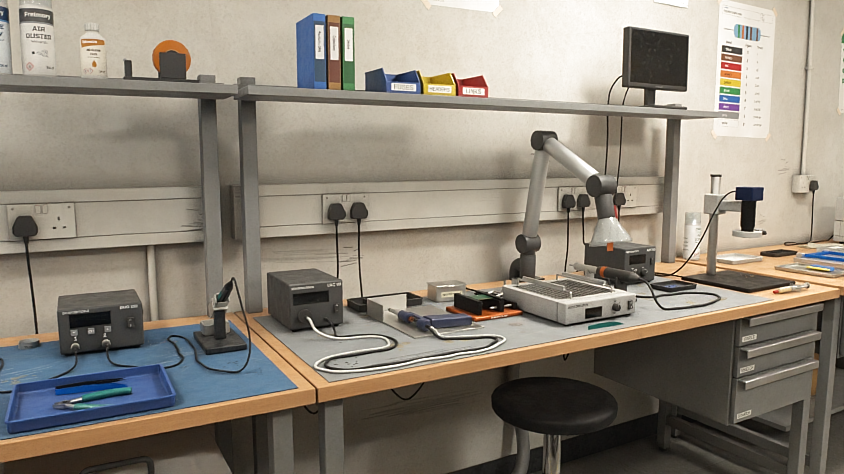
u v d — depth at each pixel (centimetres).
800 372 197.7
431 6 203.7
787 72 300.6
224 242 179.6
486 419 232.5
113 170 163.6
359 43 193.1
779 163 304.8
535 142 208.3
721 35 274.1
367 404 207.6
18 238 149.8
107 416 102.0
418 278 212.0
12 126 151.6
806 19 304.1
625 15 245.3
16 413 103.0
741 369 186.1
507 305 171.8
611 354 228.6
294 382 119.8
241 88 157.5
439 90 178.2
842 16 319.4
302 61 167.2
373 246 202.7
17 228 147.7
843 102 327.5
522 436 229.6
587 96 240.0
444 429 223.8
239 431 187.4
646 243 264.3
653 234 265.8
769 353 192.4
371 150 198.8
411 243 209.3
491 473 236.1
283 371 126.1
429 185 204.7
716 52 273.7
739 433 247.5
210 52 172.3
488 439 234.0
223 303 138.7
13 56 150.1
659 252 268.8
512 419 162.2
